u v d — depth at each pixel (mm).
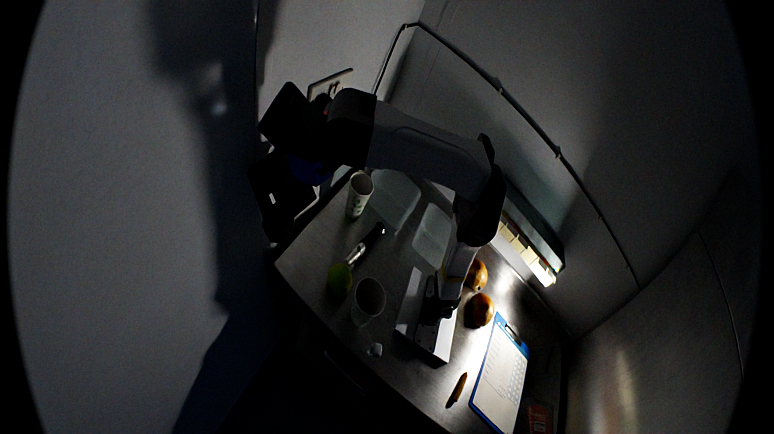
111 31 67
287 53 316
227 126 281
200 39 173
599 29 385
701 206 262
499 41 587
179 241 273
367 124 270
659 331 372
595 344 693
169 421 364
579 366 727
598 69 439
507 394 645
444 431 537
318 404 1151
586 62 456
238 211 398
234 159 327
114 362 162
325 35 370
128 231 169
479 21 589
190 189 261
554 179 671
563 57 495
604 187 564
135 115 134
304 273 613
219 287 436
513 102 649
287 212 376
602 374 578
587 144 554
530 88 598
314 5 304
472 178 317
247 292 580
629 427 332
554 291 843
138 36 100
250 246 497
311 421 1087
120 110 112
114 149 119
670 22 184
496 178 295
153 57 128
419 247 821
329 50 406
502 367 694
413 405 544
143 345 236
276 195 362
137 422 226
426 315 654
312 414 1109
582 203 638
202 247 335
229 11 188
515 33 549
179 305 318
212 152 275
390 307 665
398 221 842
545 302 891
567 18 435
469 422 563
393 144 292
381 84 726
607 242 620
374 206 832
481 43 619
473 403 595
